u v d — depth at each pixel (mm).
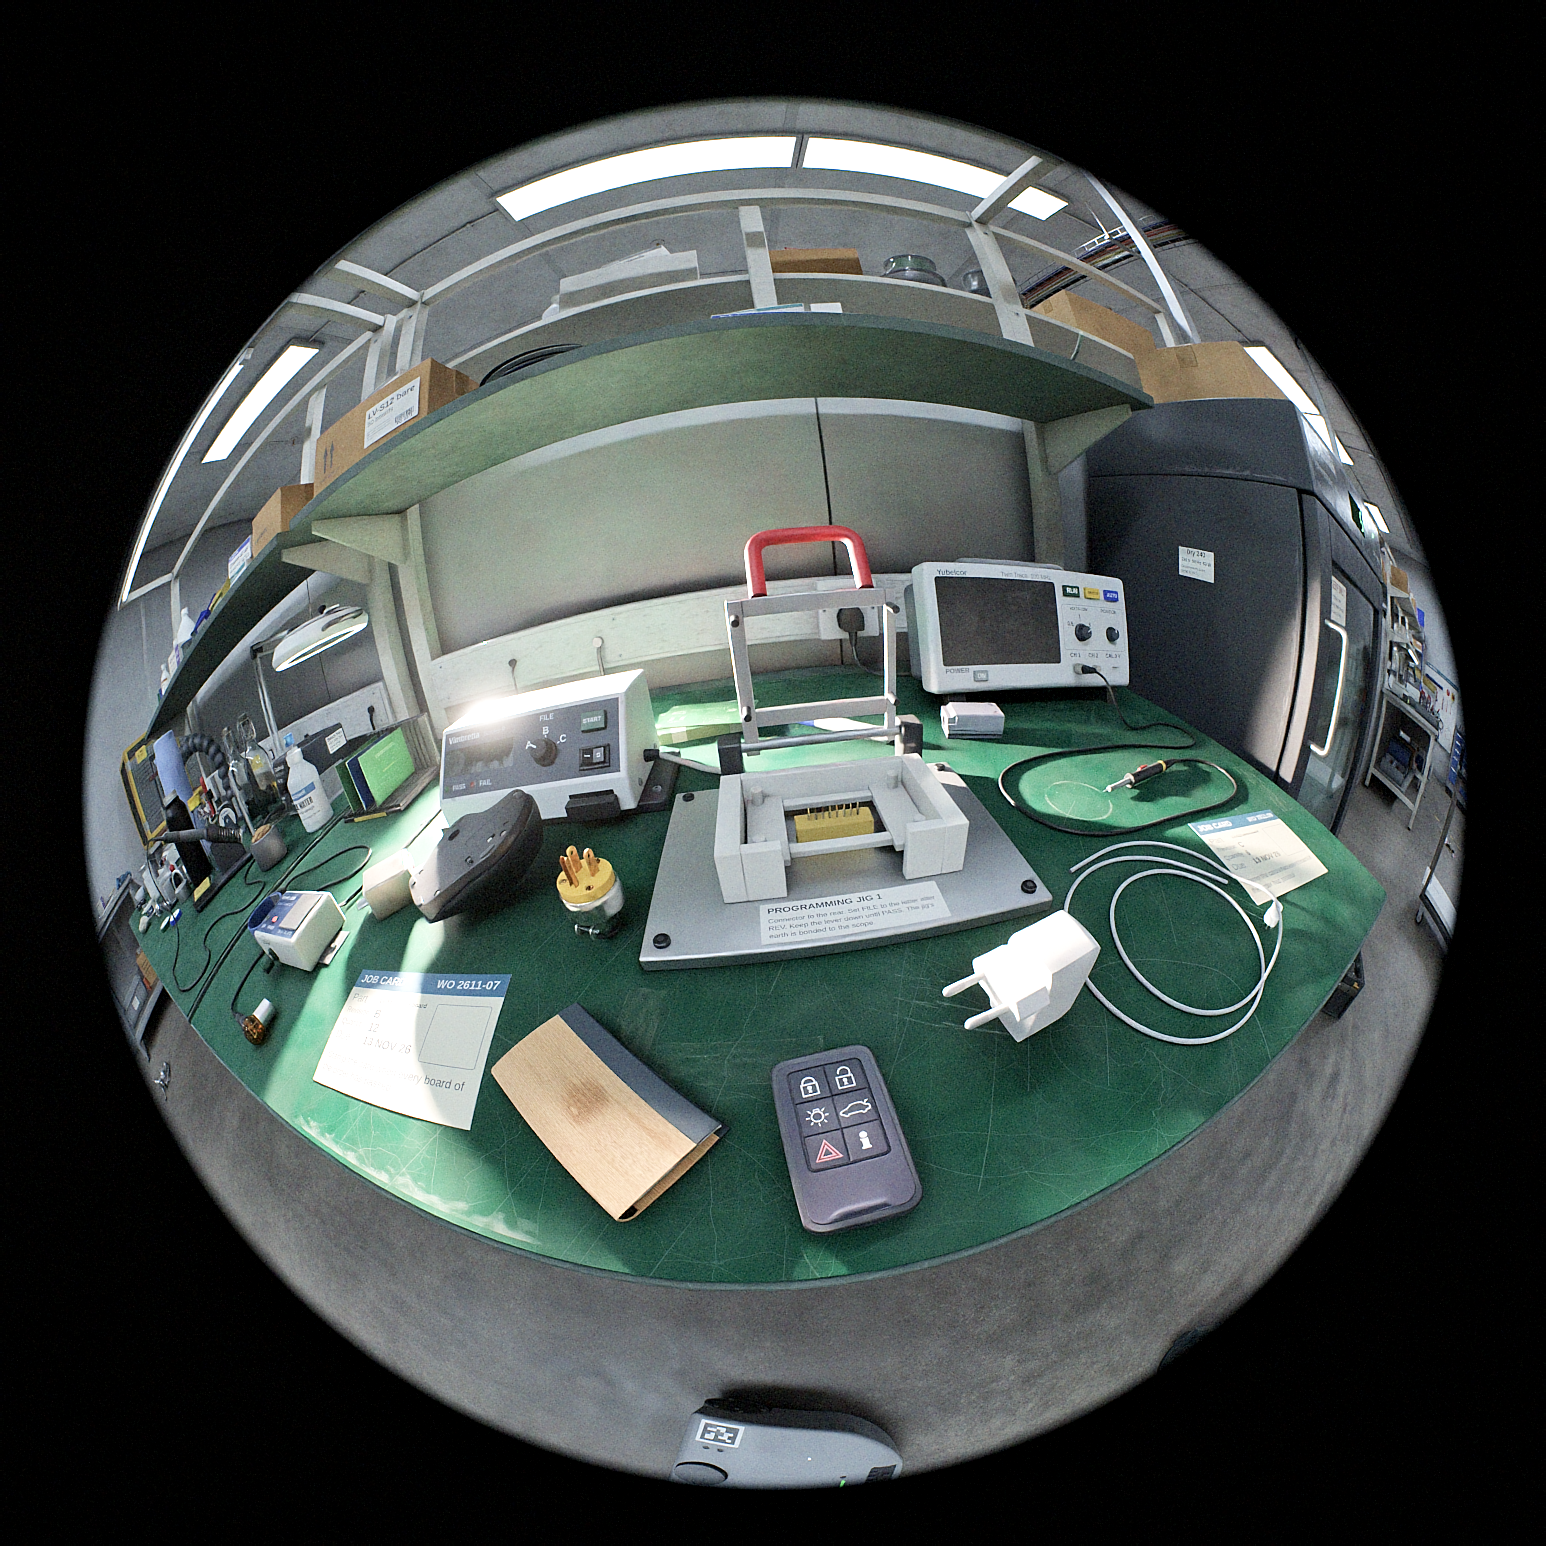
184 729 501
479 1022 195
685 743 505
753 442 583
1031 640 473
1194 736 393
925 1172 123
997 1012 144
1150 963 177
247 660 579
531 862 297
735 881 252
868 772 321
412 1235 375
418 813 435
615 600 693
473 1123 140
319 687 674
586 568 662
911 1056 171
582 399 371
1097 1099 127
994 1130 131
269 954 191
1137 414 362
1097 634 470
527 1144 136
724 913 253
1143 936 194
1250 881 184
